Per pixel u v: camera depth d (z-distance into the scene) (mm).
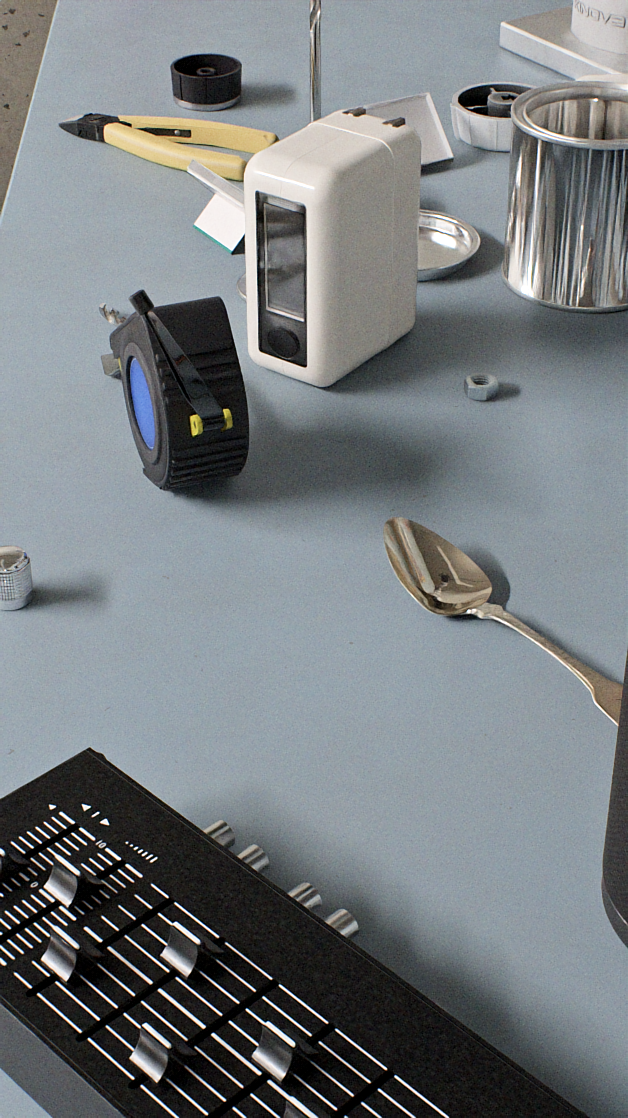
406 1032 453
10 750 587
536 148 804
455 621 643
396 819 561
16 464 728
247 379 784
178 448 676
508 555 676
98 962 470
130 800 522
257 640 634
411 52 1113
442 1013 458
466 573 659
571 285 828
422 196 939
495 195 940
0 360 798
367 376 786
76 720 599
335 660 625
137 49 1118
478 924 525
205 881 496
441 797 569
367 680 616
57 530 690
